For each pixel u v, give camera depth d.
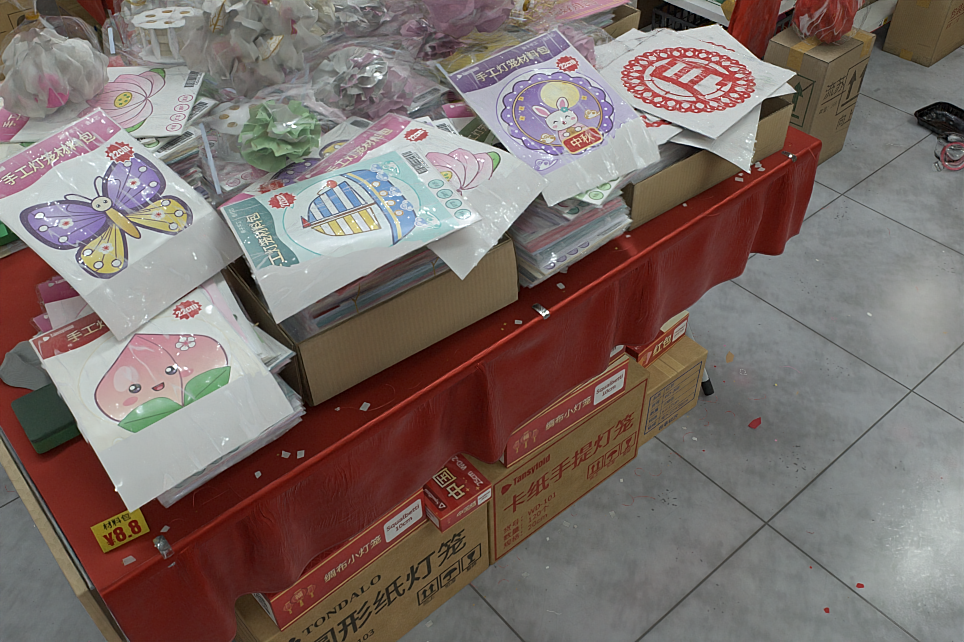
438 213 1.173
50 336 1.139
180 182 1.228
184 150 1.286
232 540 1.233
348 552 1.515
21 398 1.289
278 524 1.239
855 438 2.162
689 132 1.570
